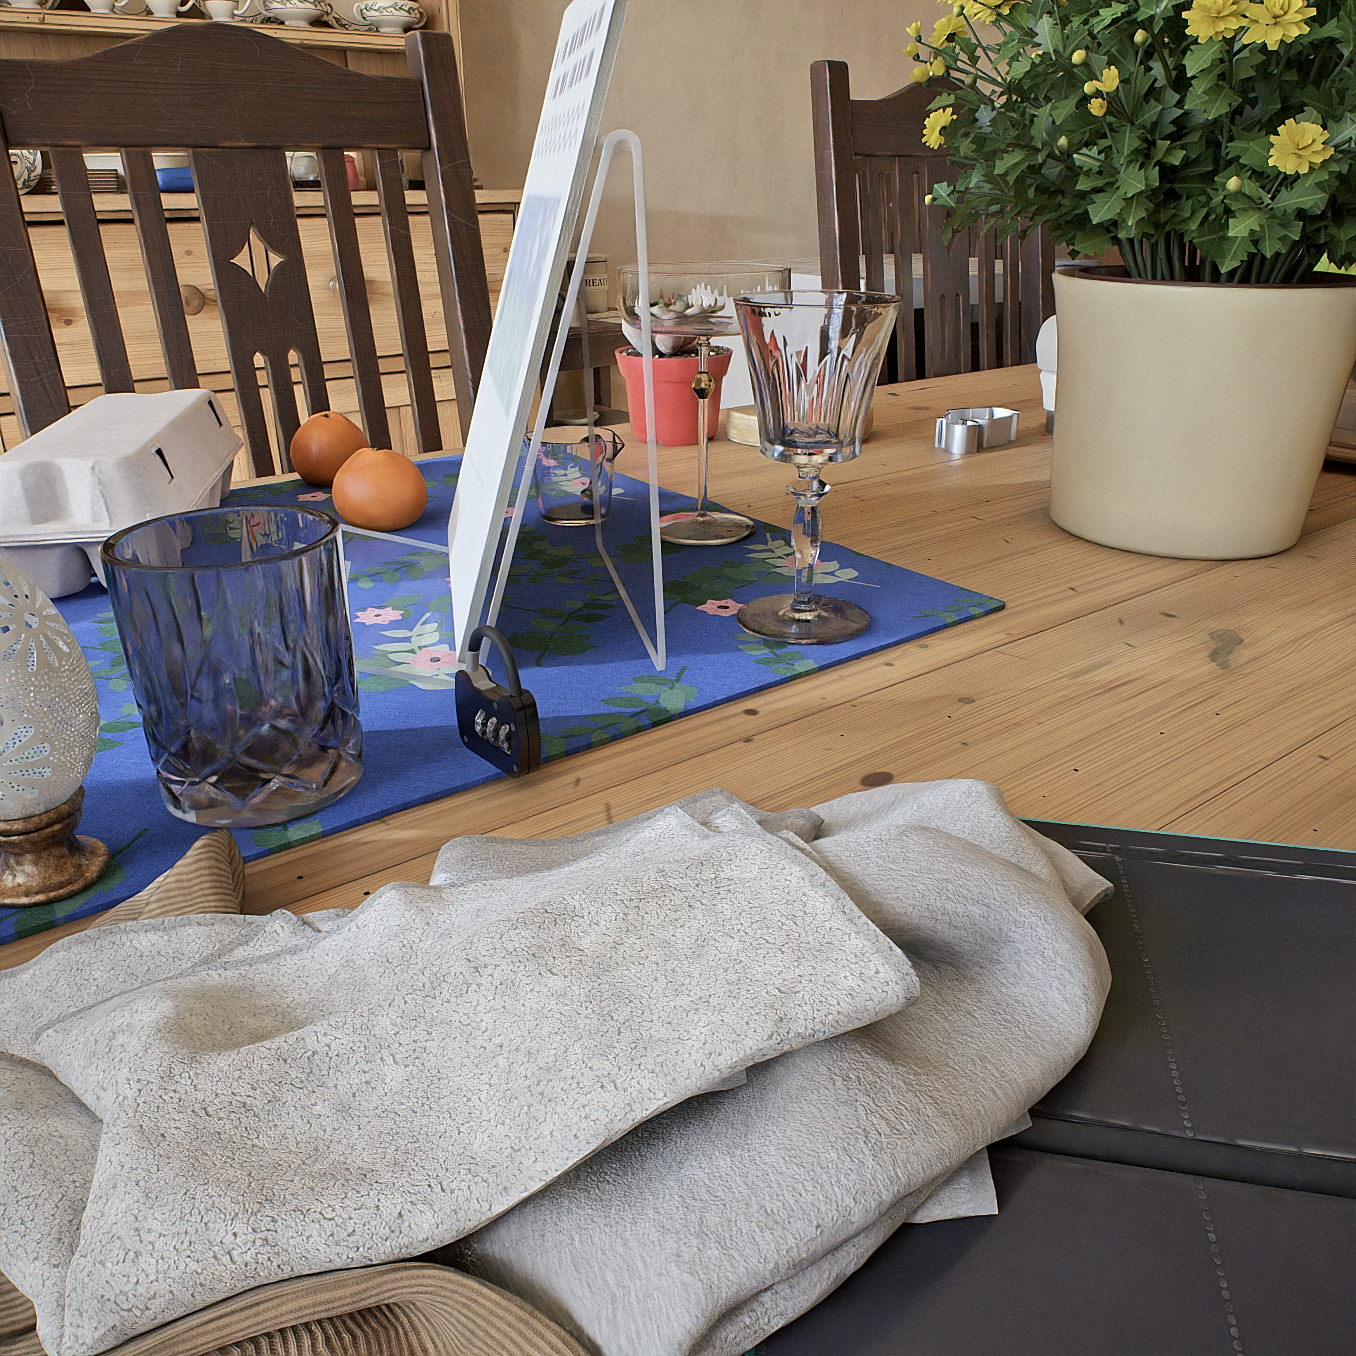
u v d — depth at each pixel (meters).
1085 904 0.318
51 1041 0.275
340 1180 0.218
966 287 1.444
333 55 2.326
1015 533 0.736
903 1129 0.223
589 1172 0.230
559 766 0.444
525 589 0.629
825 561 0.672
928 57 3.354
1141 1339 0.211
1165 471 0.663
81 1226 0.214
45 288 1.787
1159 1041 0.280
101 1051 0.258
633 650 0.546
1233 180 0.512
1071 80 0.653
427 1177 0.218
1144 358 0.644
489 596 0.618
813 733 0.469
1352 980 0.300
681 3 2.809
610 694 0.499
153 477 0.599
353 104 0.959
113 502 0.586
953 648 0.554
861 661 0.540
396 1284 0.207
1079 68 0.545
